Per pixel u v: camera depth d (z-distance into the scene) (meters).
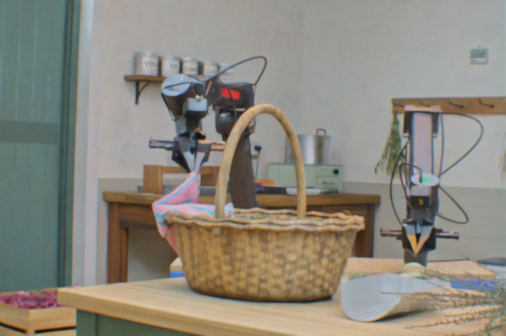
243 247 1.621
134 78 4.885
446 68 5.388
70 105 4.797
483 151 5.225
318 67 6.000
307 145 5.587
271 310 1.558
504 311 1.354
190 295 1.700
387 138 5.651
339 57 5.893
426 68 5.477
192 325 1.483
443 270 2.259
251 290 1.635
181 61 5.136
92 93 4.783
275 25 5.876
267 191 5.240
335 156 5.903
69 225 4.814
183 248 1.720
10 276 4.598
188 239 1.698
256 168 5.776
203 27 5.390
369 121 5.738
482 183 5.226
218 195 1.632
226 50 5.543
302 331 1.372
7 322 3.989
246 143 2.254
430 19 5.461
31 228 4.690
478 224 5.238
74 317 4.039
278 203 4.896
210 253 1.658
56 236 4.811
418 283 1.625
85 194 4.775
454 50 5.354
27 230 4.671
